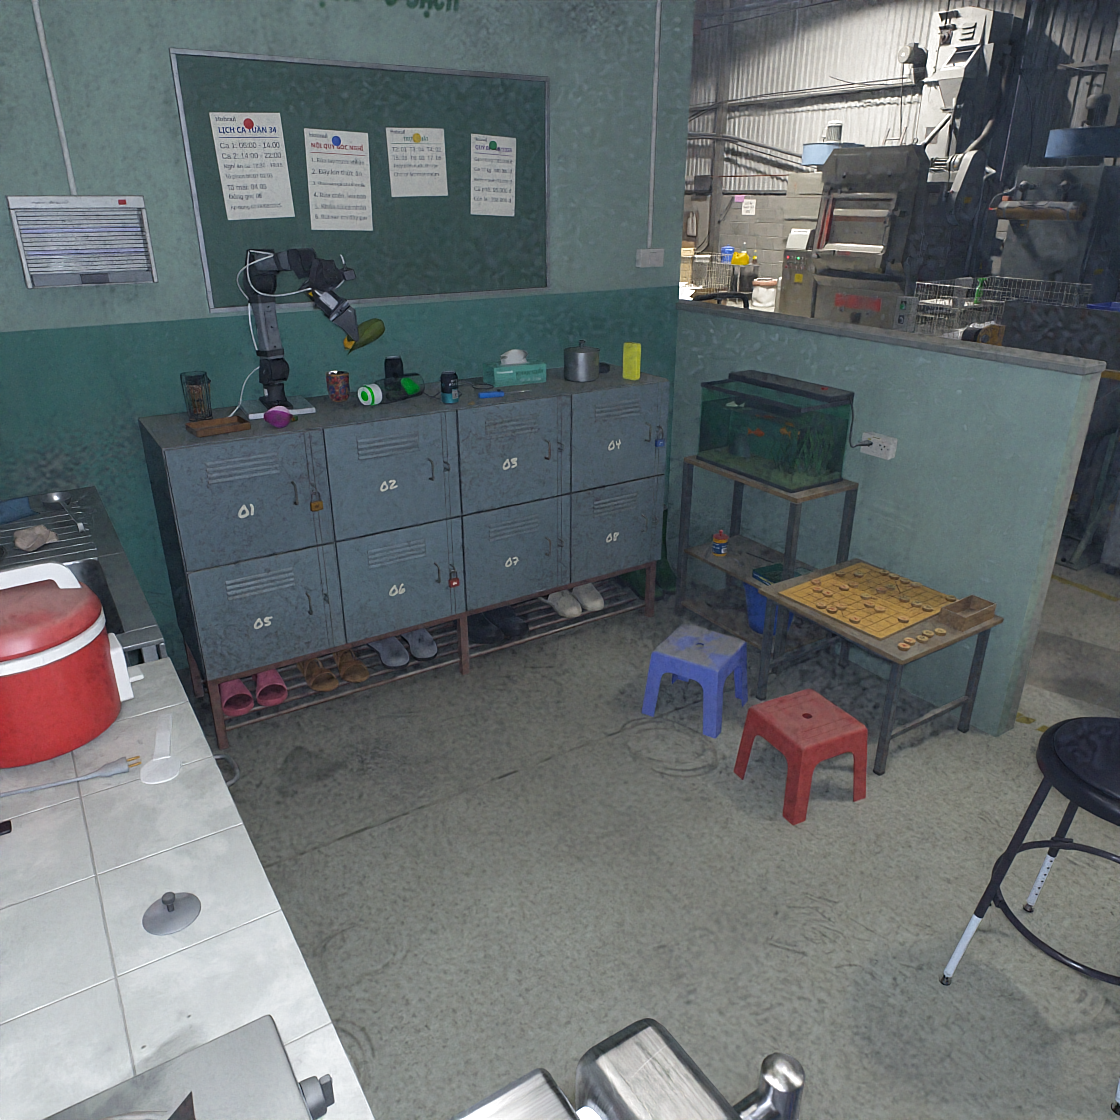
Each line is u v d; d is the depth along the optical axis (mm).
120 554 2189
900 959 2033
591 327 3526
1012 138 10414
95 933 1095
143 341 2662
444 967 2012
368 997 1937
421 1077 1762
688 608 3609
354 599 2848
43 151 2374
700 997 1937
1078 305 8838
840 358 3066
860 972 1999
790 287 11108
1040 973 1996
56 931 1098
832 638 3204
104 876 1186
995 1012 1902
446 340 3202
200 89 2514
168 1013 988
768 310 13200
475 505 2980
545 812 2515
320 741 2841
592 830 2444
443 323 3173
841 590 2883
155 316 2657
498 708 3022
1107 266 8875
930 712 2748
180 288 2669
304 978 1032
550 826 2460
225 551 2562
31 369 2529
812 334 3148
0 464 2567
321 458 2626
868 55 11775
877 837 2417
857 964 2020
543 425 3021
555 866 2314
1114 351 4332
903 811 2519
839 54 12163
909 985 1966
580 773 2684
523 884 2254
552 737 2861
